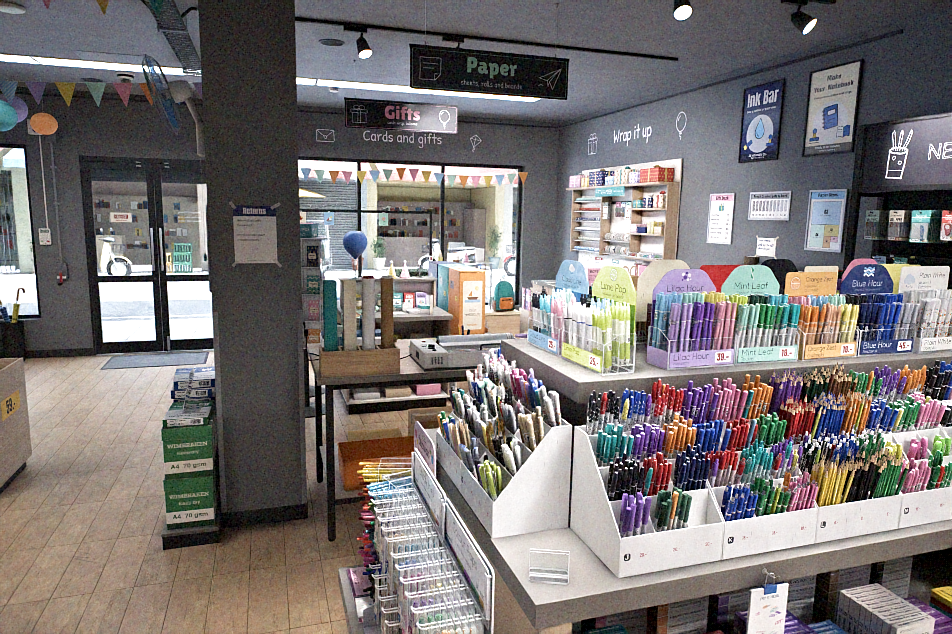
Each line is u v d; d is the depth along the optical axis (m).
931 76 3.929
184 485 3.278
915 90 4.027
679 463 1.371
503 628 1.397
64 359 7.314
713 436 1.419
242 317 3.365
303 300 5.339
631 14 4.076
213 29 3.118
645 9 3.972
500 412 1.615
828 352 1.696
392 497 1.820
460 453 1.644
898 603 1.667
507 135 8.673
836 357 1.712
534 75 3.920
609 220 7.565
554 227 9.092
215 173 3.219
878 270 1.820
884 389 1.636
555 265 9.133
